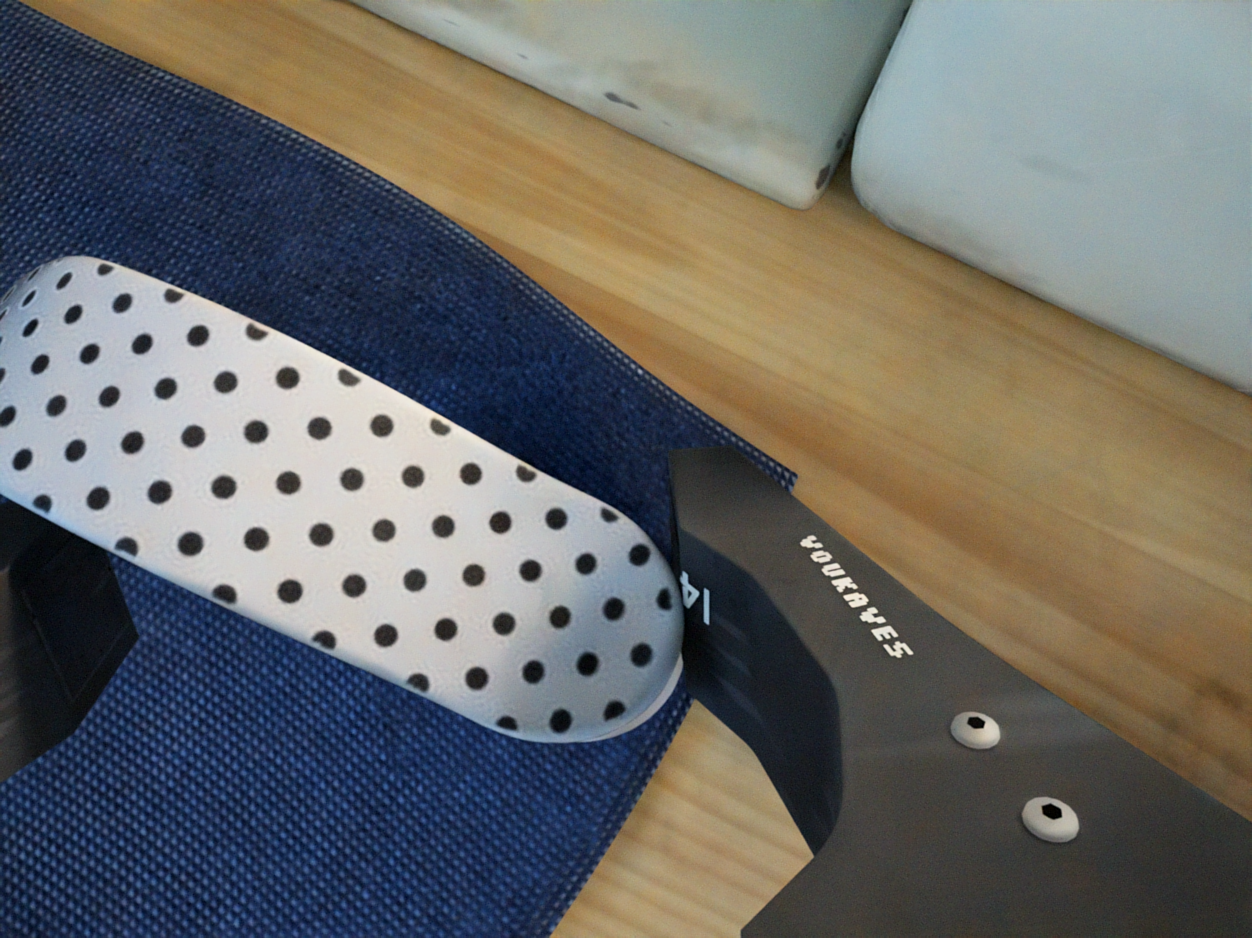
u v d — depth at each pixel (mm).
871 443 161
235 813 145
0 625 112
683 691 149
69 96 168
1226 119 104
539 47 160
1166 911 64
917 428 161
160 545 109
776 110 158
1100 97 109
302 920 142
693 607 115
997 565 157
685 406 160
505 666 118
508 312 162
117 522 109
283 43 174
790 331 165
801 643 92
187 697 149
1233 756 151
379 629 114
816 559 103
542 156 171
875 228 169
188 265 164
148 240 164
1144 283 135
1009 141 122
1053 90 111
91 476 111
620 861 146
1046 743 78
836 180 171
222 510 110
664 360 163
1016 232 139
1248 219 115
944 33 114
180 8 175
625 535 120
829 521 158
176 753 147
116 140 167
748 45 160
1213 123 105
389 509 115
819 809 96
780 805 148
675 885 145
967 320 166
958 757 77
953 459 160
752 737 112
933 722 81
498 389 158
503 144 171
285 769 146
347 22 176
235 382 113
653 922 144
